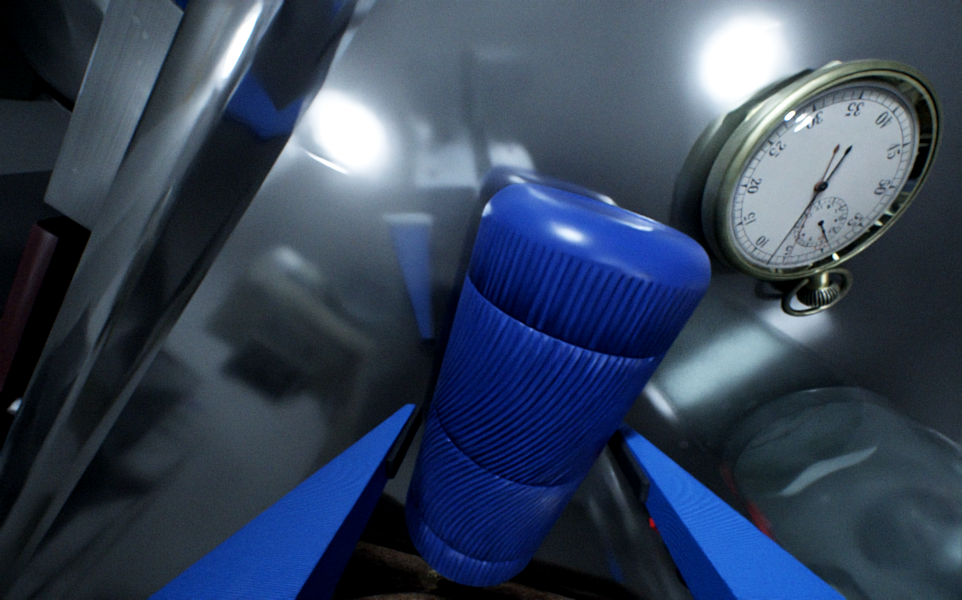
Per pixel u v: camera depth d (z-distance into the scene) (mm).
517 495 91
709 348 132
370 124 95
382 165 100
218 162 94
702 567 61
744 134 88
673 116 94
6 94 731
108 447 159
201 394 143
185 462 164
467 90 91
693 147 98
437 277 118
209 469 167
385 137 97
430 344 131
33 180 697
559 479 91
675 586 224
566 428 79
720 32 85
